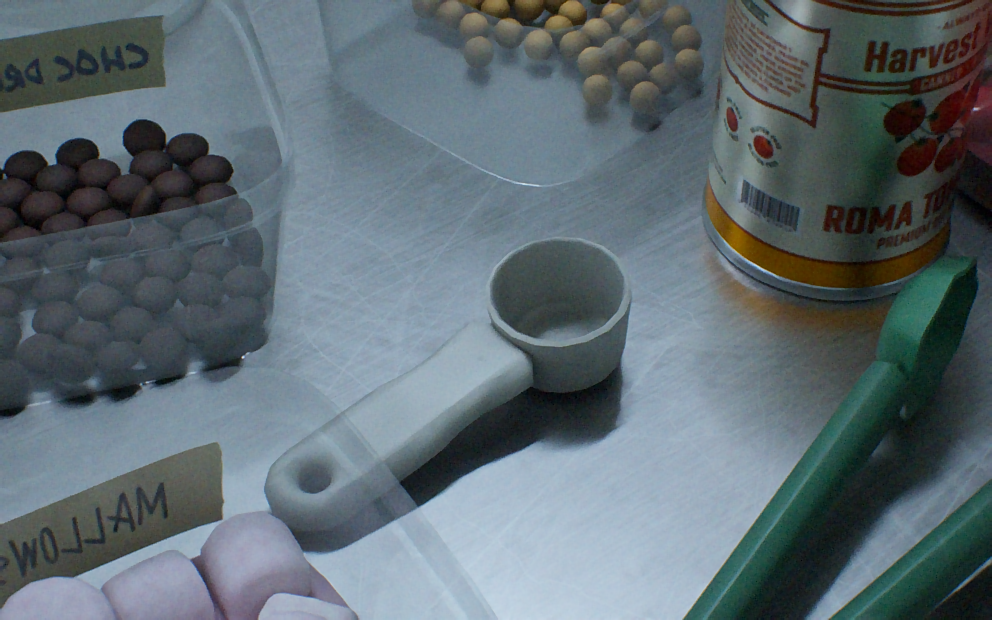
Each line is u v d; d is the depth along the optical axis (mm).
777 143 517
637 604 464
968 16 488
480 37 612
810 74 498
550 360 499
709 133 597
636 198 574
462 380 492
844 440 467
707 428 507
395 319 534
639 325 534
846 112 501
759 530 449
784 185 524
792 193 524
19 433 499
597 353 501
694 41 617
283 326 531
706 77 618
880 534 481
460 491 489
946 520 450
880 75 492
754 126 521
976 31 496
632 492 490
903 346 485
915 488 493
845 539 480
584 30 619
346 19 637
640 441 503
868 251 532
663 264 553
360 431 484
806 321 537
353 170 580
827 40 489
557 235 561
